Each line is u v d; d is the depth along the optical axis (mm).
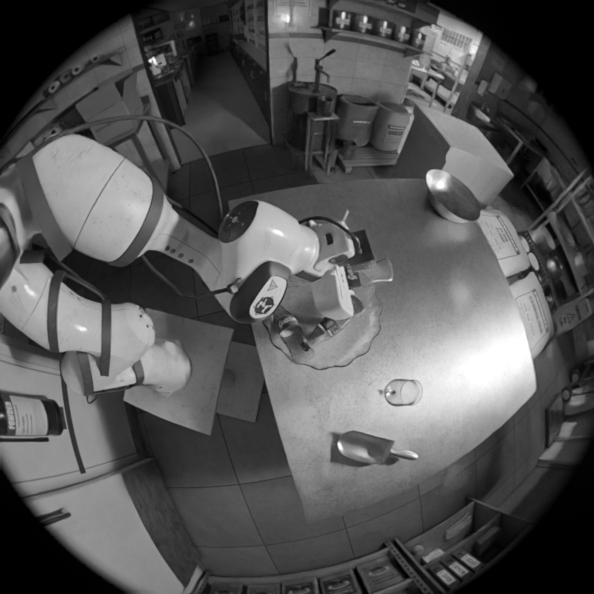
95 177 136
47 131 753
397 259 672
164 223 250
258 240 299
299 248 347
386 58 1128
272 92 1458
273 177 1893
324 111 1264
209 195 1825
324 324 556
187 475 1141
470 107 1514
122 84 812
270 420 1289
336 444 508
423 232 712
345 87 1484
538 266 1544
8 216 83
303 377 563
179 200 1816
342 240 369
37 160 83
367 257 399
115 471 774
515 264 904
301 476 479
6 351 380
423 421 520
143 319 370
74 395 751
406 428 516
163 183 1640
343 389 553
